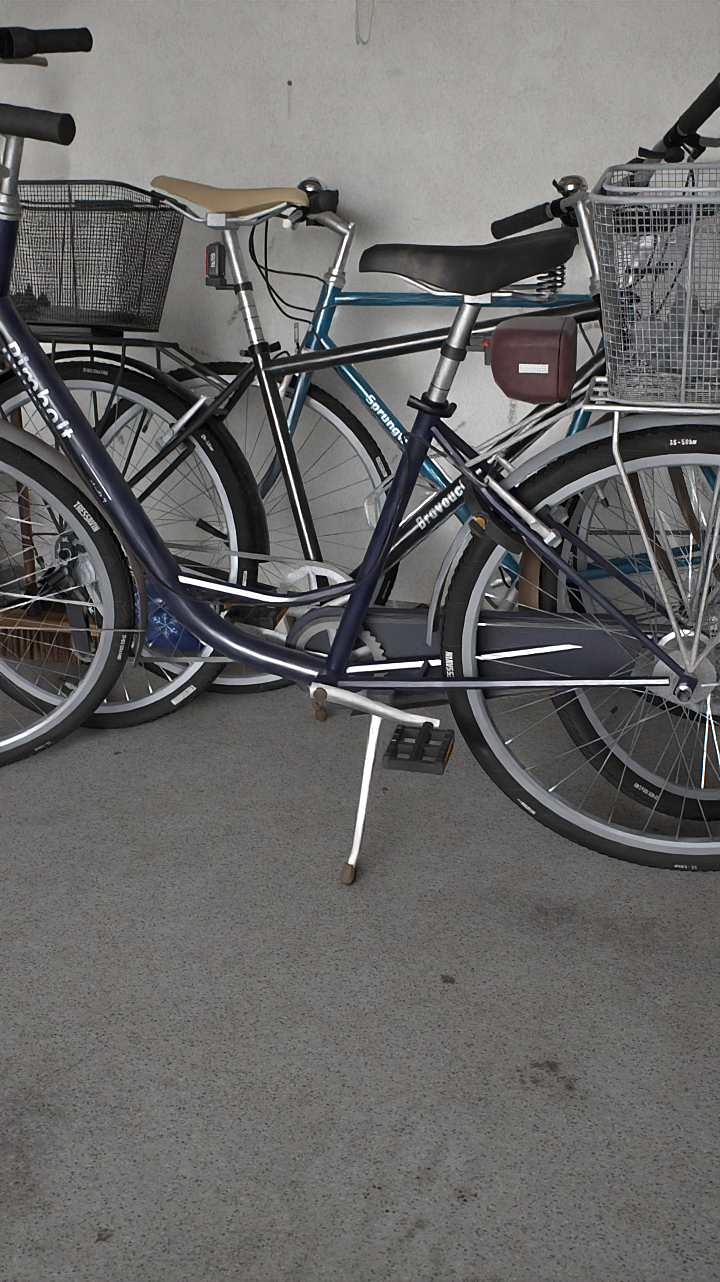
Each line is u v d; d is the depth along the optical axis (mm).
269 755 2262
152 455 2813
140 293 2185
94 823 2007
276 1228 1202
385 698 1819
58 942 1677
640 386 1500
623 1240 1188
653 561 1574
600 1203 1233
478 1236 1192
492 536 1631
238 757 2254
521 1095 1384
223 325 2662
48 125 1329
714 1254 1172
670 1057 1447
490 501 1628
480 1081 1407
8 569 3031
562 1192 1246
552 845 1938
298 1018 1518
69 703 2129
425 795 2106
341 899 1783
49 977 1600
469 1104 1370
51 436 2878
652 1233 1196
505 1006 1541
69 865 1877
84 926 1715
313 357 2103
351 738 2337
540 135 2346
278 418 2142
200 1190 1249
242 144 2526
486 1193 1245
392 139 2432
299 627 1905
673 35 2225
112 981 1591
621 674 1802
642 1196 1241
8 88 2642
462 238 2451
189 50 2499
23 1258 1167
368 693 1824
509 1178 1265
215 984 1585
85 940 1682
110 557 1969
